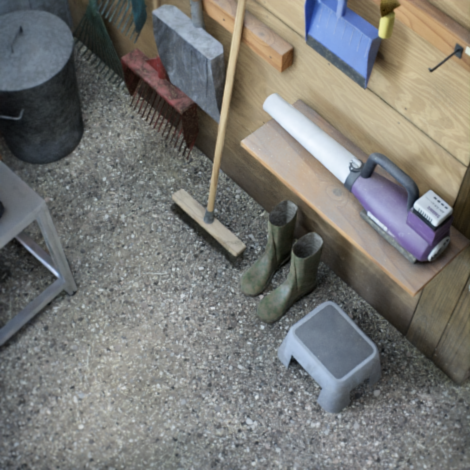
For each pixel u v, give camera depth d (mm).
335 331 3334
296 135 2833
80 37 4048
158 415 3354
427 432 3356
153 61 3572
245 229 3818
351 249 3451
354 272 3558
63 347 3487
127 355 3481
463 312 3072
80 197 3873
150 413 3357
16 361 3443
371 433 3348
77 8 4120
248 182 3821
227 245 3630
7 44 3512
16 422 3306
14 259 3691
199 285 3664
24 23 3589
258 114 3354
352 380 3266
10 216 2988
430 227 2533
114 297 3618
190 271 3698
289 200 3461
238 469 3253
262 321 3569
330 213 2794
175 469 3242
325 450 3305
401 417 3386
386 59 2524
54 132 3786
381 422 3373
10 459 3225
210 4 2989
